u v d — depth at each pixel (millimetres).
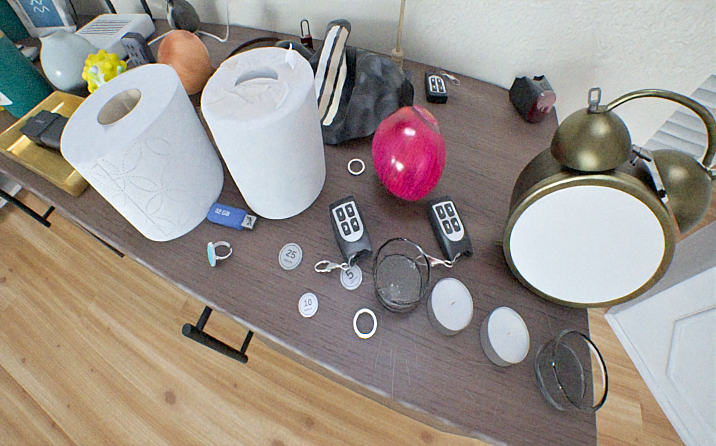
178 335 723
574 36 302
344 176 287
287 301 220
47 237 869
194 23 432
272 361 700
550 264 197
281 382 676
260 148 189
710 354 503
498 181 288
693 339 531
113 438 585
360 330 210
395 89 288
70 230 887
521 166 301
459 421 179
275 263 237
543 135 331
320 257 240
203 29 472
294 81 198
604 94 331
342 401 658
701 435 549
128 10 538
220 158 299
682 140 517
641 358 672
